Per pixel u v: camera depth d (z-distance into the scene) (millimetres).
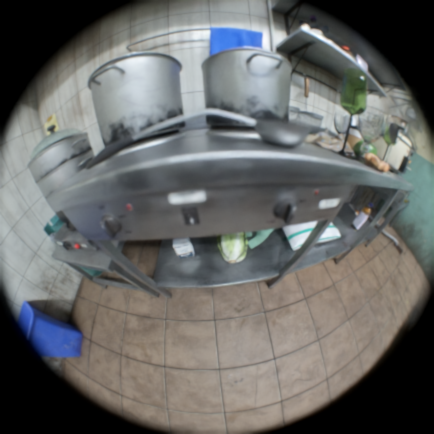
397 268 386
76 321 346
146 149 203
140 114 186
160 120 220
